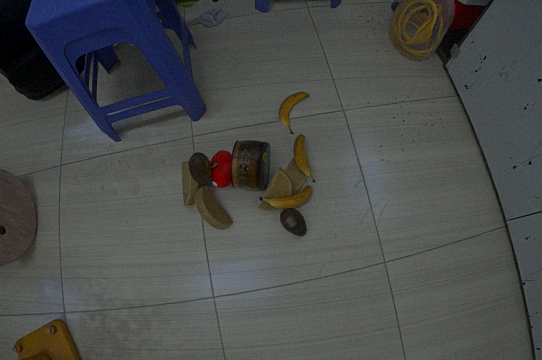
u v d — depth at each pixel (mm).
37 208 870
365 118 959
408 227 852
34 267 811
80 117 971
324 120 956
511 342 734
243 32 1070
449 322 765
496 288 789
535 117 644
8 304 770
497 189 845
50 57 570
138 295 796
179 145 933
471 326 758
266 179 842
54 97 1001
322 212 868
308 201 878
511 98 716
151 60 672
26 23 483
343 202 877
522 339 734
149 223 859
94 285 801
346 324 774
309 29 1074
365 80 1004
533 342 715
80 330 759
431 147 929
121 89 1002
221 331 770
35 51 791
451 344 745
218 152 855
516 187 758
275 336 766
